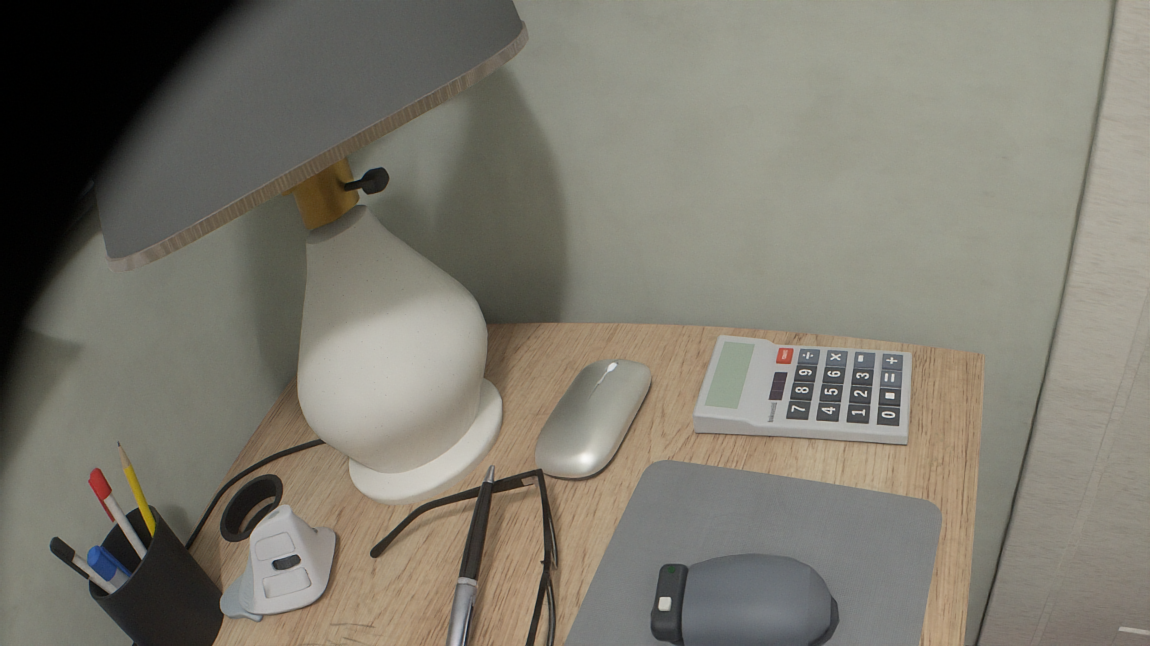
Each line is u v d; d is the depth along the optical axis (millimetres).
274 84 194
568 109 476
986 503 788
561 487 502
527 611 451
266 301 543
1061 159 468
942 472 507
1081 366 606
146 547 407
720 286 615
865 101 457
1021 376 646
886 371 538
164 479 468
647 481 498
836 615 439
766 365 543
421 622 447
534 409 544
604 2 396
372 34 212
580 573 466
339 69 211
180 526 498
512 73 446
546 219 568
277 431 552
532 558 472
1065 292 553
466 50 260
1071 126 444
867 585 456
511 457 519
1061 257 539
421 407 435
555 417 505
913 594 453
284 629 445
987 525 816
